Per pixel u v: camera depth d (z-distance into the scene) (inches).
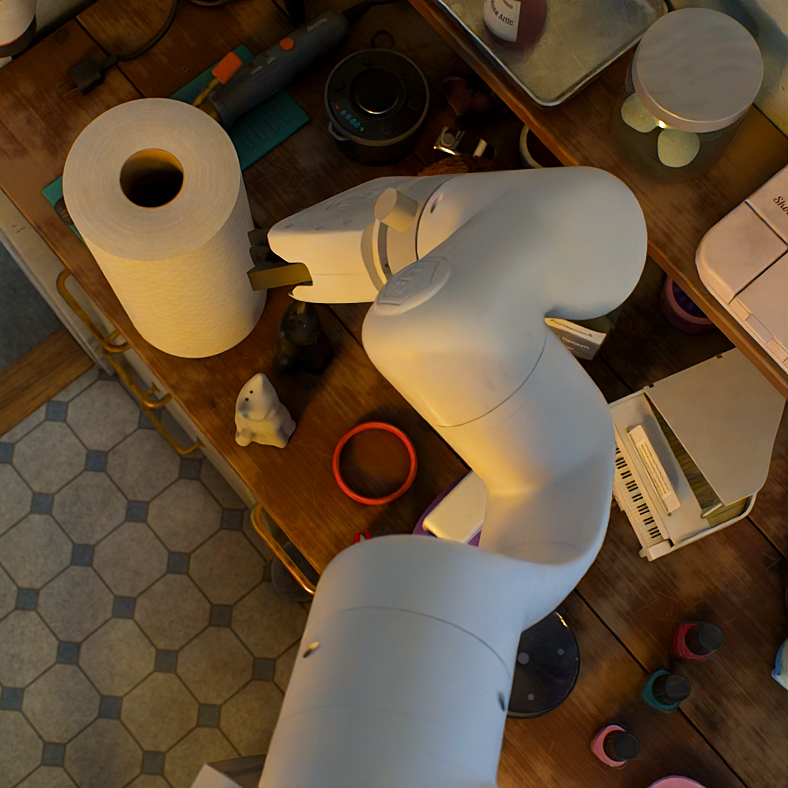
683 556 41.67
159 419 76.92
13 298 78.75
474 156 40.37
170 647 73.41
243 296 40.21
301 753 17.25
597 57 37.39
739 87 33.24
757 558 41.70
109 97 45.60
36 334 78.17
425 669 17.86
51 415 76.86
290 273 29.97
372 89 43.39
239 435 41.53
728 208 36.38
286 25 46.48
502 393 22.93
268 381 38.81
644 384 43.18
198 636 73.60
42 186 44.66
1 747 71.80
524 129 44.62
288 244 29.54
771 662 40.83
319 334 41.01
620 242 24.14
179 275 35.68
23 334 78.16
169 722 72.32
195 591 74.27
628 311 43.85
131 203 34.79
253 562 74.77
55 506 75.42
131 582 74.34
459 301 22.31
